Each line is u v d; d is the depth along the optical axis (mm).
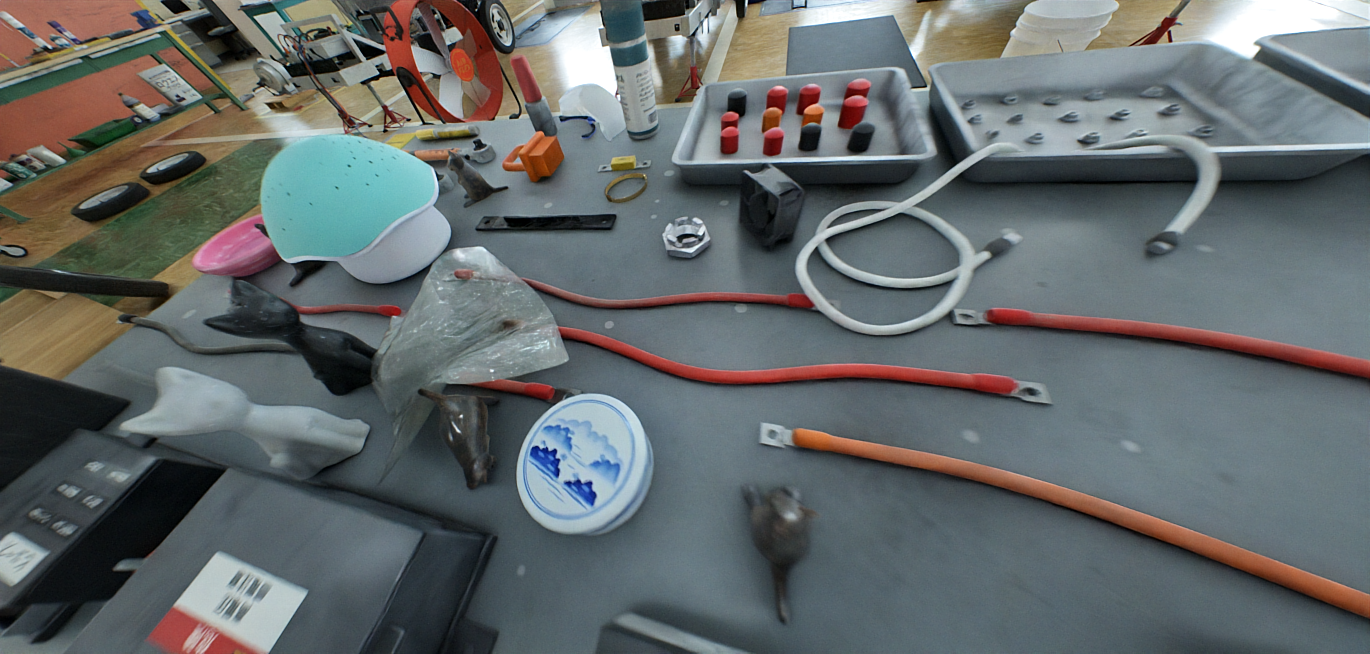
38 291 1655
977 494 188
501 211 442
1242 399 195
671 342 280
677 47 2988
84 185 3338
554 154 467
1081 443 195
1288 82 297
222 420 195
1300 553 156
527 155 445
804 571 180
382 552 158
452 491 235
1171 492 176
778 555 155
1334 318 212
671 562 192
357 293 387
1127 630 151
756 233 339
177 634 151
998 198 318
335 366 276
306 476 248
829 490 200
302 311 373
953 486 192
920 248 297
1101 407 204
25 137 3715
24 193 3505
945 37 2249
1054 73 398
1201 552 157
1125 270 254
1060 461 191
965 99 423
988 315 245
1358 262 231
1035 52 1461
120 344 400
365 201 309
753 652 165
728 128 418
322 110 3592
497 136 591
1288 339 210
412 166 348
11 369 280
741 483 210
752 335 272
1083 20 1339
